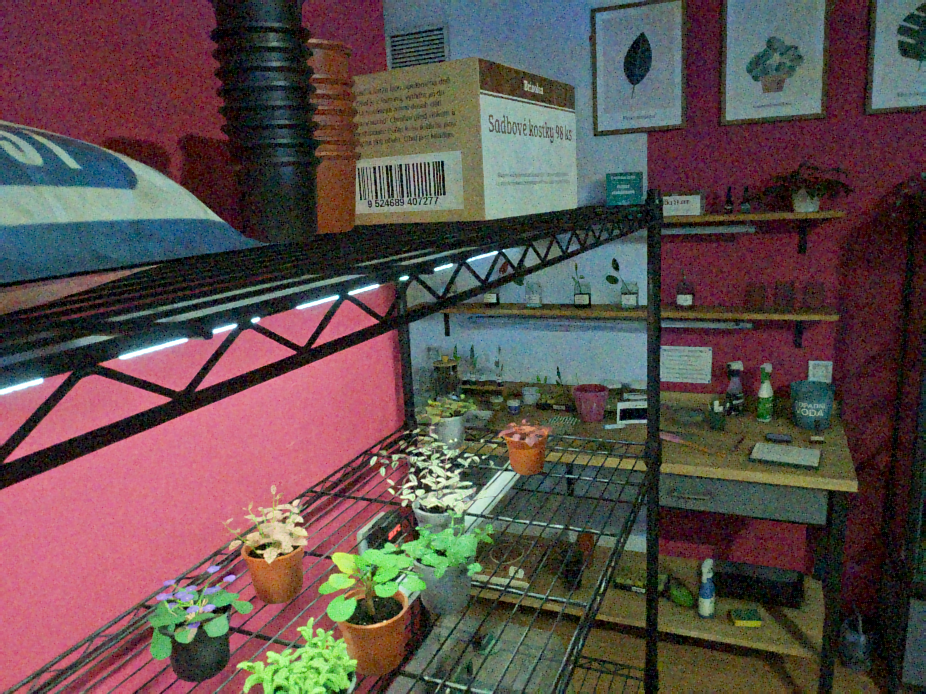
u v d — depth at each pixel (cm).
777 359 271.2
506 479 104.9
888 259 248.6
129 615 72.9
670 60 261.5
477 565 63.9
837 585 220.2
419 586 57.0
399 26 303.1
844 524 215.3
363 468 110.3
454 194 72.9
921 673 232.8
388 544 68.5
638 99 269.1
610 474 242.6
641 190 267.1
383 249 41.5
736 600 267.8
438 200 73.9
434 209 74.4
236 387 20.9
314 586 103.4
